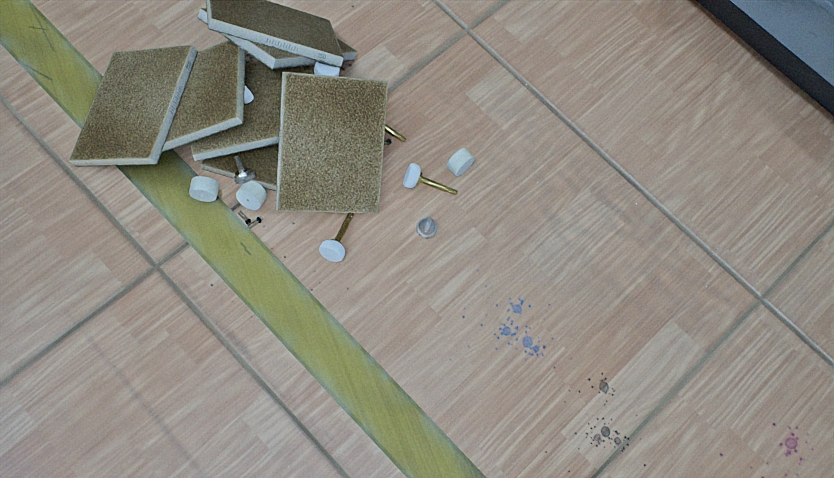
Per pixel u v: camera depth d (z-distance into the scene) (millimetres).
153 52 868
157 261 825
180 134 817
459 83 932
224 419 778
